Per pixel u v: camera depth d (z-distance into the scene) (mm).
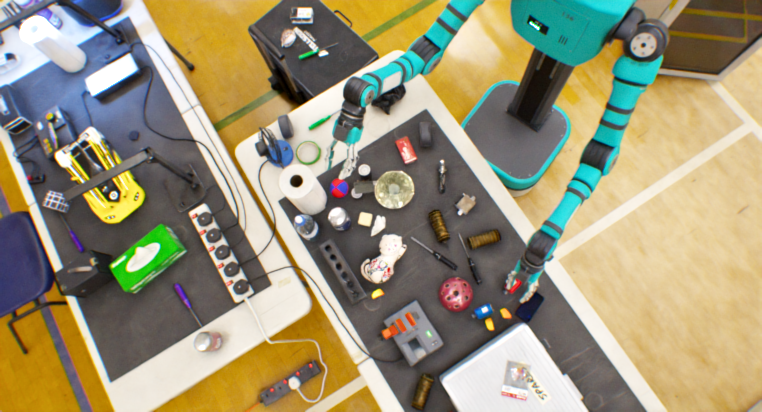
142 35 2054
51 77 2036
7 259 2163
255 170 1858
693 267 2339
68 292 1673
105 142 1819
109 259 1779
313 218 1787
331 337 2402
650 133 2523
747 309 2271
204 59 2857
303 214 1794
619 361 1583
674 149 2492
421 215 1757
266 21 2303
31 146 1962
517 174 2260
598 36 1289
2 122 1922
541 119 2239
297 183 1665
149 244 1741
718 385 2201
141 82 1992
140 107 1964
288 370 2379
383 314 1681
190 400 2382
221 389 2383
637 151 2505
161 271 1776
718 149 2471
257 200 2612
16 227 2186
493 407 1441
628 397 1550
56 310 2552
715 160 2460
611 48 2661
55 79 2032
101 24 1927
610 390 1560
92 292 1777
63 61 1953
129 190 1777
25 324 2547
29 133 1977
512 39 2724
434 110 1858
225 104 2771
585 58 1393
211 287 1755
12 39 2107
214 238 1741
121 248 1820
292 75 2223
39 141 1964
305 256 1759
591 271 2376
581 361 1590
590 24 1258
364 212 1777
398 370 1631
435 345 1613
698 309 2290
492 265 1692
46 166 1933
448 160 1800
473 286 1679
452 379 1471
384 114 1871
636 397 1547
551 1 1268
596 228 2425
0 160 2805
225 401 2367
